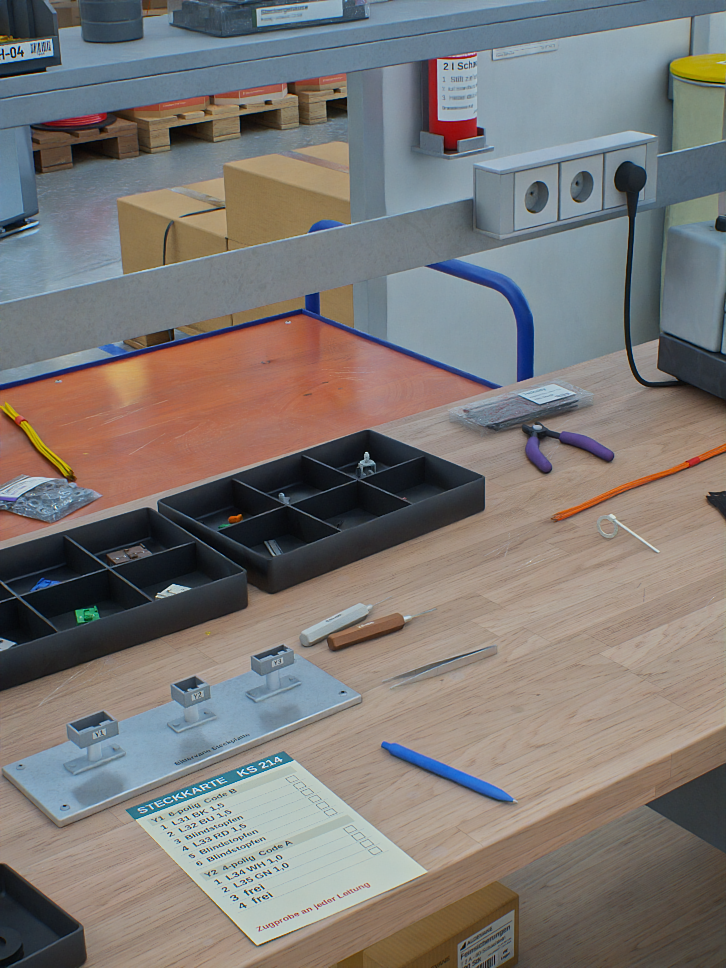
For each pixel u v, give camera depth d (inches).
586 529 72.48
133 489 87.54
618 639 63.66
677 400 86.07
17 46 56.67
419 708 59.53
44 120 55.43
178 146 303.63
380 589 67.90
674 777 57.09
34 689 61.43
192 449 92.27
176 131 315.33
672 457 79.38
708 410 84.70
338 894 50.06
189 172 285.13
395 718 58.97
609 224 176.67
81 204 267.27
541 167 81.07
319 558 68.76
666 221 177.23
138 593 65.21
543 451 80.45
